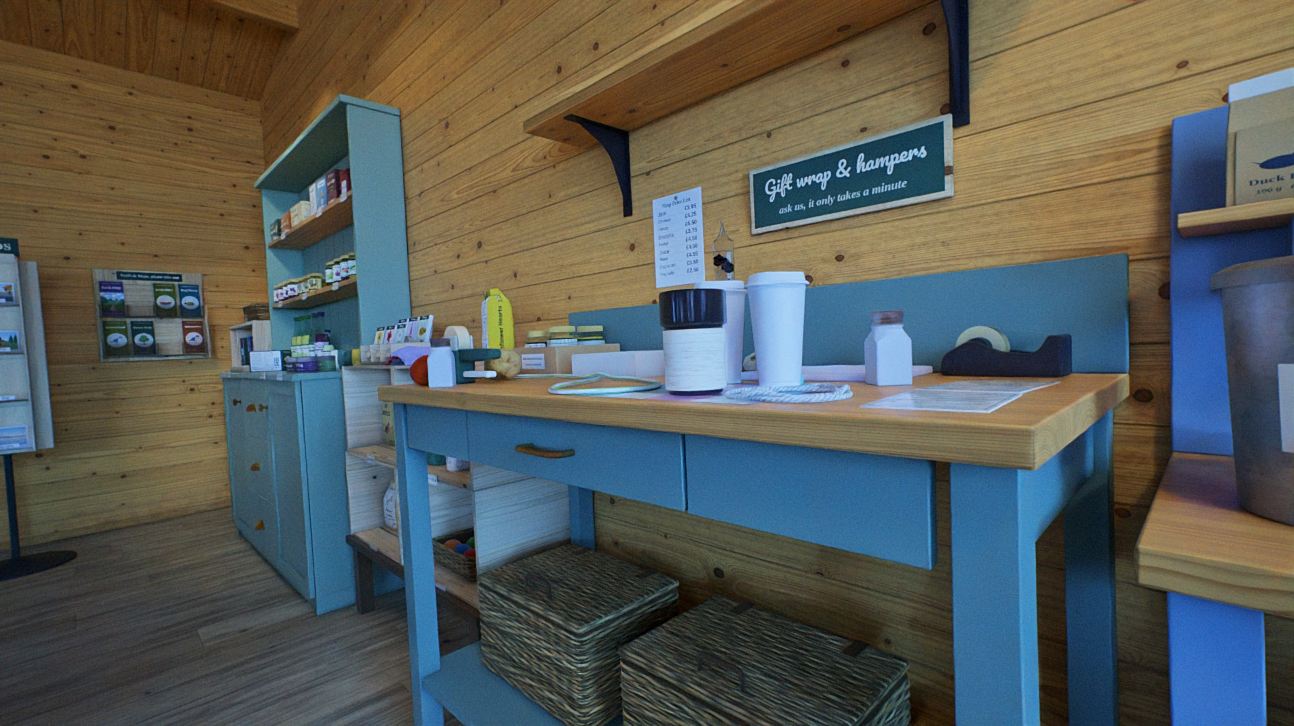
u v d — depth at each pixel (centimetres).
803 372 88.2
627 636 110.1
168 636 204.5
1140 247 75.8
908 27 94.4
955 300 90.0
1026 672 43.2
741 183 119.6
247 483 282.6
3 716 163.9
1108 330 76.9
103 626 215.5
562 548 142.5
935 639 97.5
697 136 127.0
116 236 344.0
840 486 52.3
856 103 101.3
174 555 290.0
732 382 85.7
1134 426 77.4
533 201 172.7
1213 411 70.5
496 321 163.8
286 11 318.6
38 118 323.0
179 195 364.2
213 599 233.8
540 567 130.8
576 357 125.1
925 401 54.1
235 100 384.7
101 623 218.2
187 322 362.2
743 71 112.3
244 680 173.7
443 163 211.8
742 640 95.1
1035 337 82.7
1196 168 70.3
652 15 134.1
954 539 45.4
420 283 231.7
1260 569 39.0
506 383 114.1
